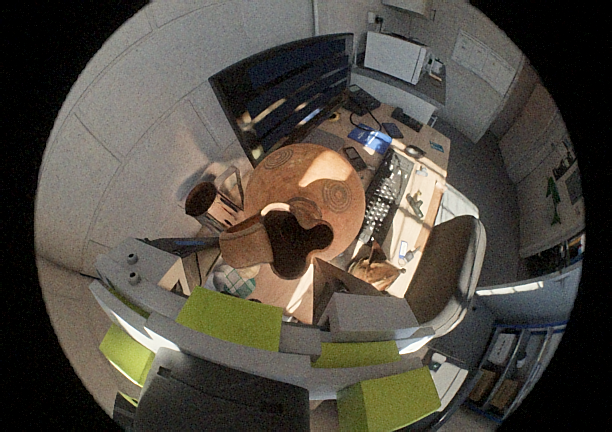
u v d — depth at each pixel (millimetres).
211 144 420
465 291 239
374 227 501
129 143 196
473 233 288
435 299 306
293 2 190
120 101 113
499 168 1441
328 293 79
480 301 953
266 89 271
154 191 327
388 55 513
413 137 654
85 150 87
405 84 600
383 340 61
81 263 135
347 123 694
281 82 286
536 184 754
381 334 58
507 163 1374
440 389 247
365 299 71
